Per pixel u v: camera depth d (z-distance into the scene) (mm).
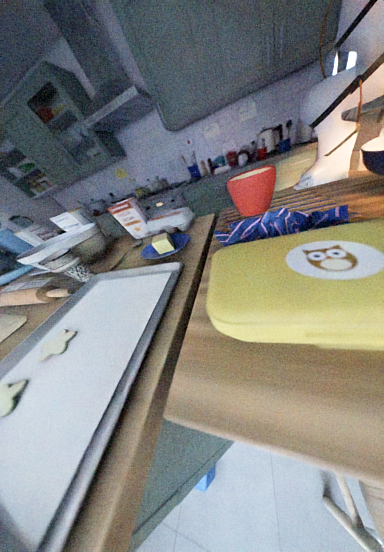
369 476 81
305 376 120
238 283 131
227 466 596
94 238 465
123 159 1864
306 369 123
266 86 1262
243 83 1103
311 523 464
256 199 355
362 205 285
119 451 126
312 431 98
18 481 128
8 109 1418
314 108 499
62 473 123
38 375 211
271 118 1406
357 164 1101
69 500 112
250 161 1506
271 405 113
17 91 1309
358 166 1105
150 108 1423
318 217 205
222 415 117
